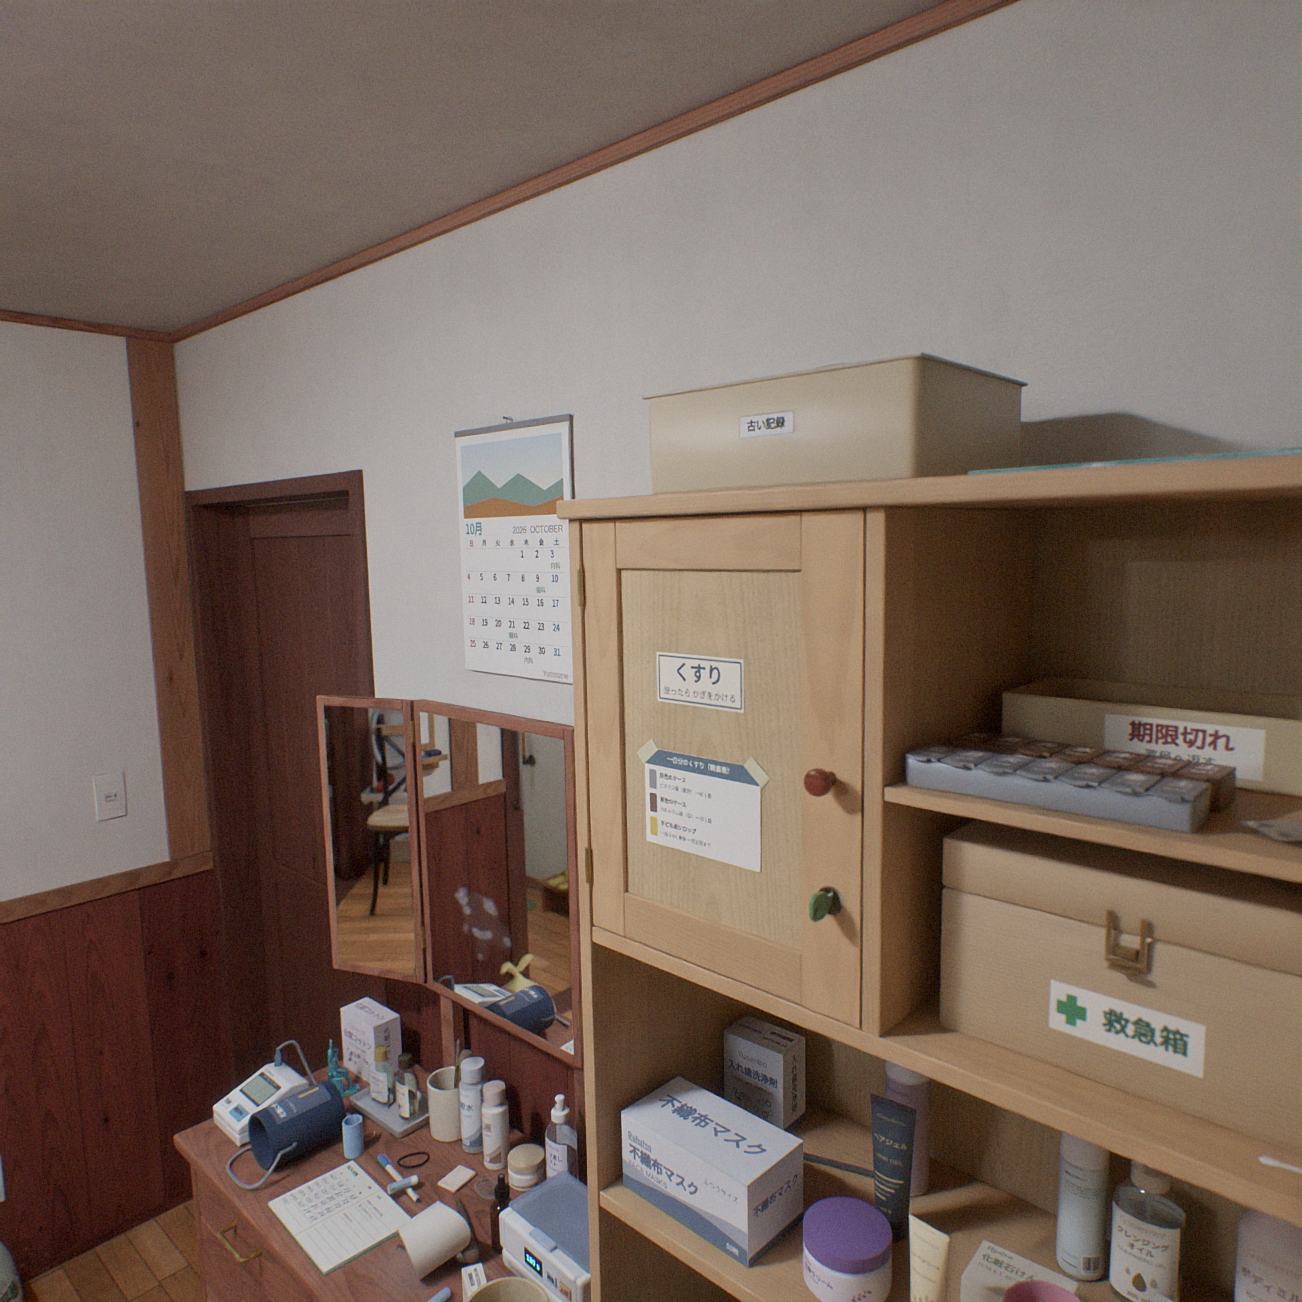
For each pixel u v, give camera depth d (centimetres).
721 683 89.0
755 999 89.3
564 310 146.1
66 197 150.7
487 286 158.3
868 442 78.4
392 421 181.9
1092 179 92.9
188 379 245.2
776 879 86.9
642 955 99.4
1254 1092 65.7
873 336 110.7
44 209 155.8
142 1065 254.7
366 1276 139.1
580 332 144.1
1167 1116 68.8
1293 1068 64.0
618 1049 109.3
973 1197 106.3
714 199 124.4
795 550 81.1
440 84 115.9
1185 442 89.6
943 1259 84.8
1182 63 86.7
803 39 107.0
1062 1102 70.7
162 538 248.9
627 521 94.5
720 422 88.4
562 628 152.3
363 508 191.9
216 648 256.4
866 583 76.7
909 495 71.8
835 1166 111.4
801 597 81.1
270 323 211.6
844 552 77.8
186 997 262.0
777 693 84.7
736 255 122.9
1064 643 96.7
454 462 169.6
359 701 178.5
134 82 114.0
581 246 142.2
